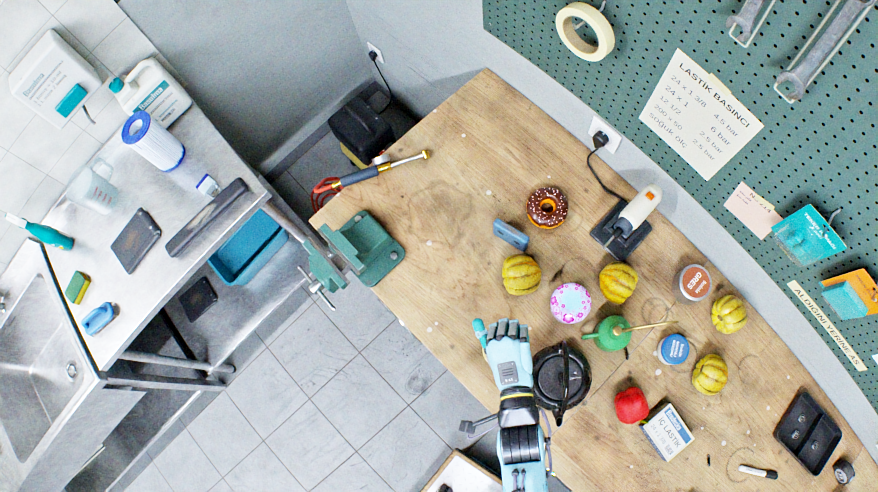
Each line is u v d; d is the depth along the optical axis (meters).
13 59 0.866
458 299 1.177
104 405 1.310
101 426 1.373
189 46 1.370
